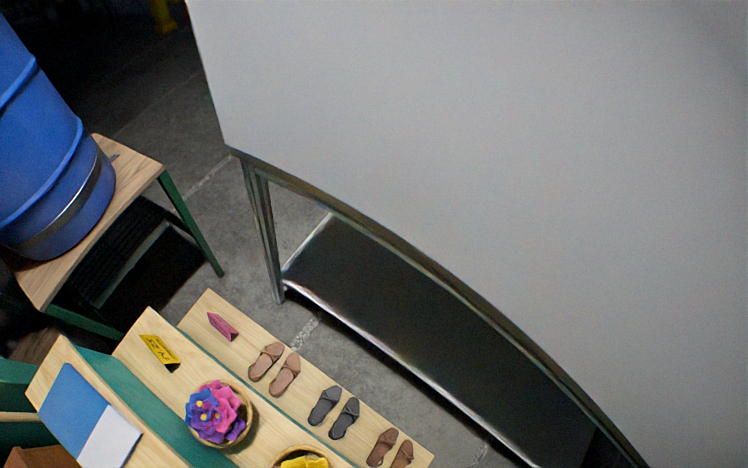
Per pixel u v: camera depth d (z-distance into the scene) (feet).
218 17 0.679
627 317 0.695
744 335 0.322
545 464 3.170
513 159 0.635
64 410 1.613
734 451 0.483
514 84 0.448
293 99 0.939
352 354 4.275
